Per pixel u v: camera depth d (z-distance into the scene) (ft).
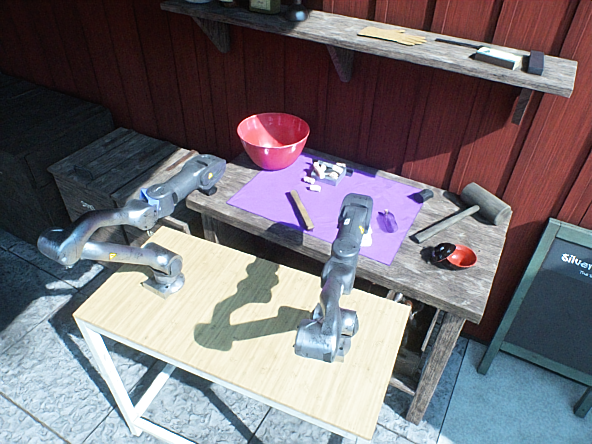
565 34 4.223
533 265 5.543
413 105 5.378
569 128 4.683
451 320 4.573
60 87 8.608
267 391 3.619
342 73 5.264
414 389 5.656
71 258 3.142
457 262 4.683
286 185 5.665
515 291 5.818
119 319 4.106
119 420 5.949
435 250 4.633
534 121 4.789
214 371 3.739
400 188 5.700
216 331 4.045
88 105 7.724
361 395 3.620
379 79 5.396
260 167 5.976
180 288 4.395
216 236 5.764
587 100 4.452
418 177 5.921
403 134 5.665
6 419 5.897
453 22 4.639
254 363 3.810
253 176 5.810
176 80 6.985
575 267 5.325
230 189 5.576
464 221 5.258
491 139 5.156
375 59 5.249
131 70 7.381
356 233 3.548
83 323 4.160
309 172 5.906
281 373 3.747
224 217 5.254
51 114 7.440
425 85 5.140
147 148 7.329
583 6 4.010
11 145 6.662
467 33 4.635
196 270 4.607
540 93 4.626
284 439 5.840
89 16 7.130
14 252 8.265
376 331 4.104
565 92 3.787
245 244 7.733
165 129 7.824
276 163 5.668
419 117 5.401
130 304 4.242
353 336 4.054
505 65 4.024
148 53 6.976
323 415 3.482
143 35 6.810
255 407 6.160
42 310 7.282
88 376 6.420
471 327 7.018
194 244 4.900
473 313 4.241
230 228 7.073
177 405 6.140
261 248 8.460
